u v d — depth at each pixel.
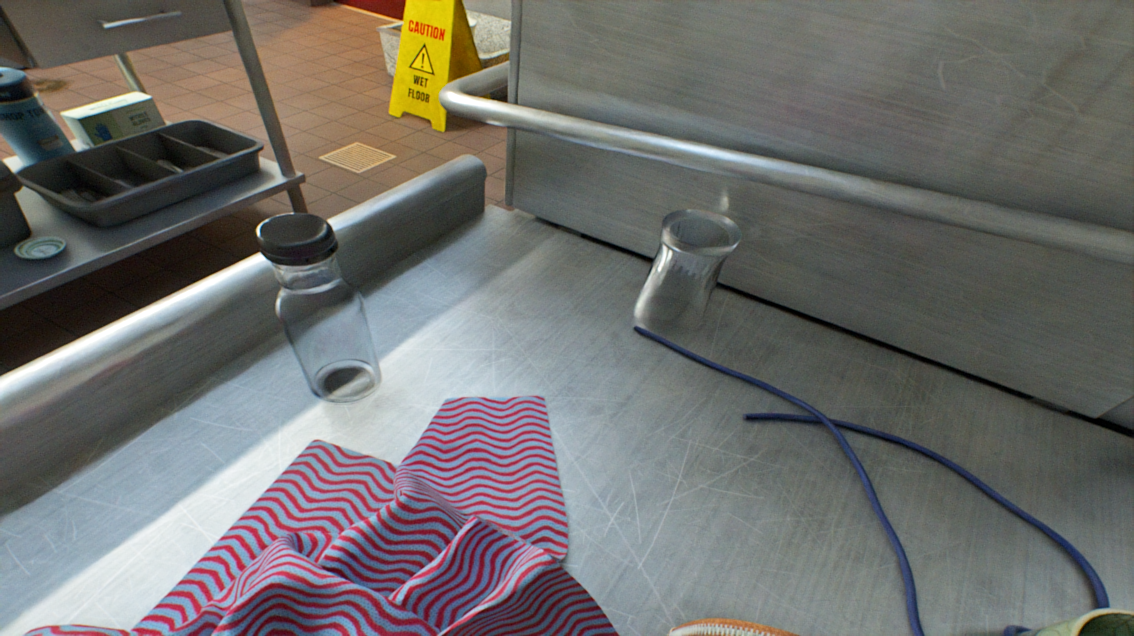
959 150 0.417
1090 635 0.326
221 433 0.421
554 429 0.453
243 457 0.408
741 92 0.460
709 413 0.481
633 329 0.547
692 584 0.374
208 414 0.431
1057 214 0.417
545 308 0.556
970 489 0.451
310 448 0.417
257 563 0.329
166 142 1.722
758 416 0.478
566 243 0.638
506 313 0.545
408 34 2.404
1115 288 0.433
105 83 2.582
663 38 0.459
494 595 0.300
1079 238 0.387
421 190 0.563
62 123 2.292
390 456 0.421
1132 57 0.341
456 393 0.469
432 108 2.525
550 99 0.547
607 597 0.363
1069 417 0.519
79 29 1.150
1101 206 0.401
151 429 0.417
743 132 0.482
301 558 0.315
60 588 0.336
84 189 1.609
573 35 0.492
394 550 0.338
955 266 0.478
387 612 0.304
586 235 0.671
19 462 0.368
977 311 0.496
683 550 0.390
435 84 2.462
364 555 0.338
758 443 0.463
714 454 0.451
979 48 0.371
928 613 0.376
